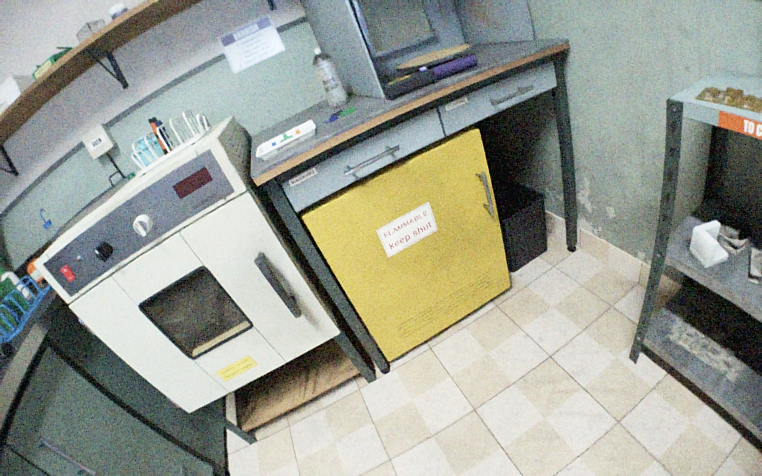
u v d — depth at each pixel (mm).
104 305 652
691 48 538
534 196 1300
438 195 952
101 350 763
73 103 887
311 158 770
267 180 718
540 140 1248
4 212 882
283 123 1156
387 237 947
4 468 278
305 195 803
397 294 1051
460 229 1036
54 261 562
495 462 810
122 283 653
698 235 540
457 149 911
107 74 906
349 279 959
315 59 912
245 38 1060
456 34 1235
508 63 811
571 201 1186
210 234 698
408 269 1025
